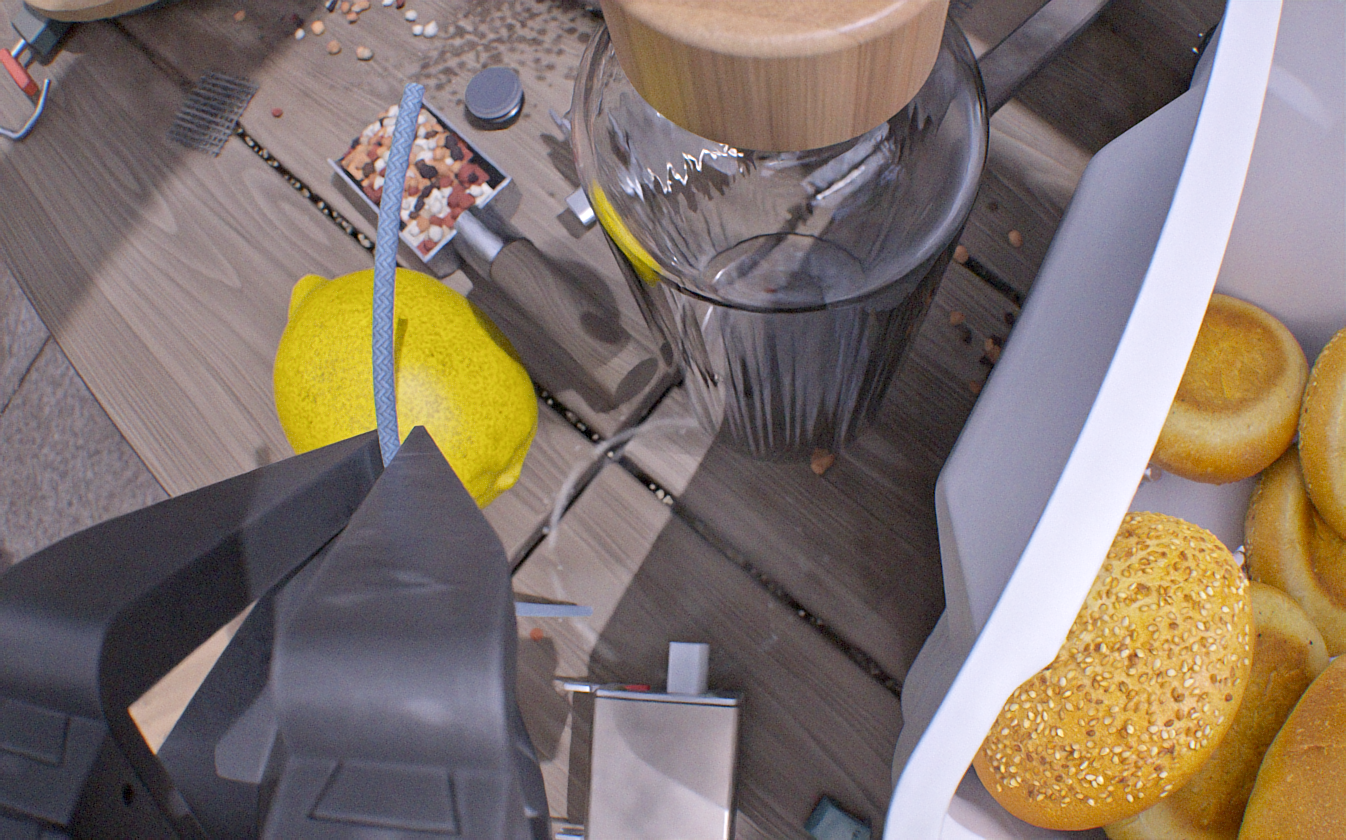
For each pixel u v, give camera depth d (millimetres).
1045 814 168
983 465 167
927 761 113
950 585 173
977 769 188
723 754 263
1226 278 272
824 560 301
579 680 303
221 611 93
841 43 102
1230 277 270
